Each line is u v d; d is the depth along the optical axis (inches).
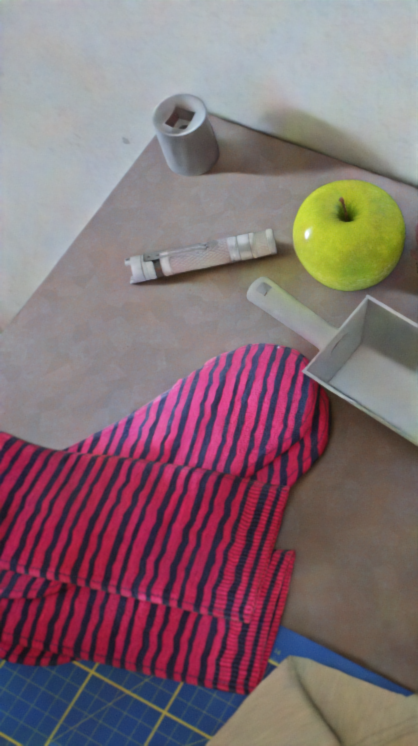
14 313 60.31
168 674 25.07
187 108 32.47
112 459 27.72
